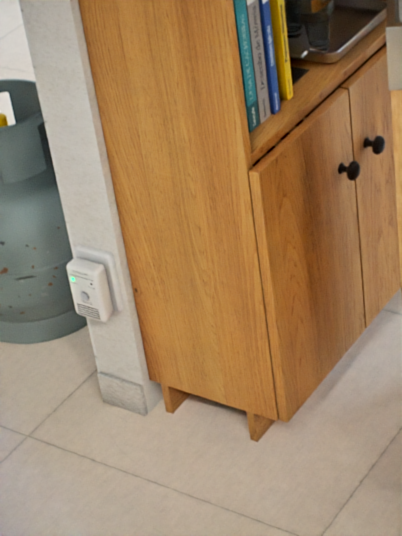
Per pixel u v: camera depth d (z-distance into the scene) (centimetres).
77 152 226.9
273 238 217.9
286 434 245.8
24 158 260.7
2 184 262.2
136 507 235.1
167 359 246.1
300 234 225.5
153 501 235.8
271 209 215.2
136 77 212.2
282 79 221.7
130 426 253.0
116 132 221.4
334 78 227.9
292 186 219.4
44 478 244.1
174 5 200.0
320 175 226.8
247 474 238.5
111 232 233.2
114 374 254.8
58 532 232.4
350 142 233.4
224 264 224.2
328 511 228.6
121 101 216.9
